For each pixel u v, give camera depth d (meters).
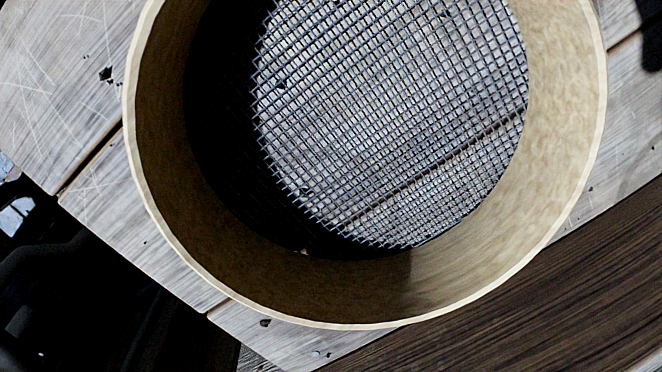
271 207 0.173
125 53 0.135
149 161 0.114
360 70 0.145
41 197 0.996
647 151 0.173
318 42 0.138
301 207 0.179
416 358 0.206
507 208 0.160
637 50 0.143
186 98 0.146
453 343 0.198
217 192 0.171
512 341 0.176
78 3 0.122
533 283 0.192
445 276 0.165
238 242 0.162
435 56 0.144
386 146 0.160
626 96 0.156
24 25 0.122
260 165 0.165
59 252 0.734
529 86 0.147
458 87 0.151
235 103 0.145
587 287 0.169
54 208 1.019
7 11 0.117
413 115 0.157
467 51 0.143
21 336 0.892
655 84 0.152
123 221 0.177
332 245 0.188
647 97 0.156
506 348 0.175
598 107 0.106
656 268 0.149
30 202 1.032
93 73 0.137
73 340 0.920
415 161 0.169
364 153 0.165
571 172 0.125
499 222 0.161
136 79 0.094
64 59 0.133
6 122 0.143
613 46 0.147
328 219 0.179
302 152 0.159
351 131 0.159
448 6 0.130
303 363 0.249
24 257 0.651
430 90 0.151
